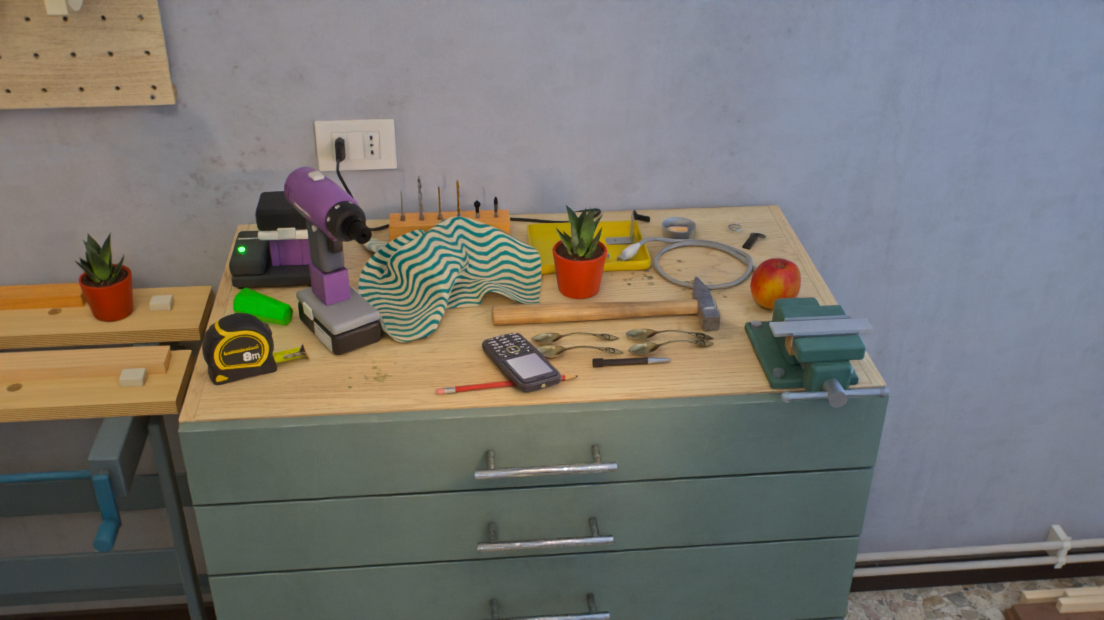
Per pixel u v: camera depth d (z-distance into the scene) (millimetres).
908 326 1971
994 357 2025
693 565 1486
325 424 1311
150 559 1720
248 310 1483
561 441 1356
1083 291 1967
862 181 1812
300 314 1484
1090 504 2242
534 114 1699
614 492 1407
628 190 1781
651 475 1398
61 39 1550
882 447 2113
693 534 1457
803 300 1430
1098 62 1741
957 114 1765
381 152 1699
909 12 1670
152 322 1690
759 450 1393
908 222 1860
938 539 2254
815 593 1536
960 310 1964
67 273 1766
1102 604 2197
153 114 1644
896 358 2006
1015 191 1848
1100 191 1863
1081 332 2014
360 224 1317
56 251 1745
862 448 1407
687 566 1486
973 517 2231
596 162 1751
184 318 1700
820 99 1730
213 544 1390
